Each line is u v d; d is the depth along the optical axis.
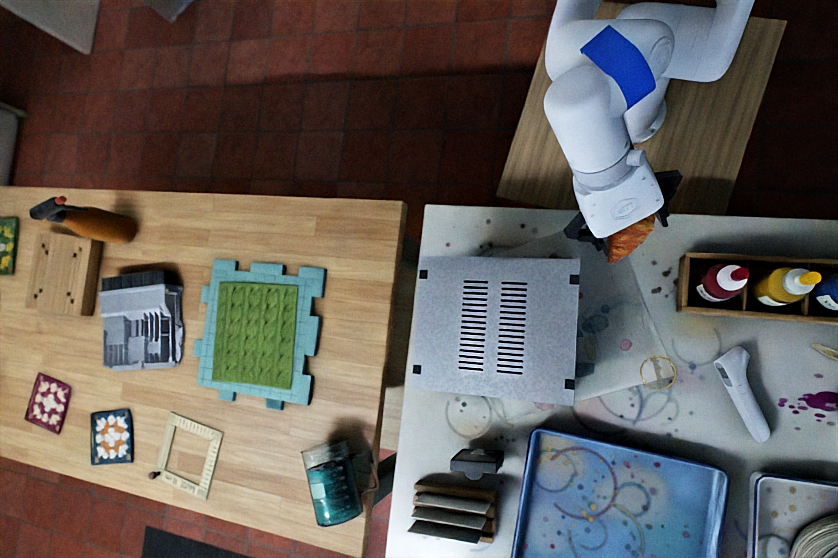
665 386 0.860
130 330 1.185
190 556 2.072
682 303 0.819
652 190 0.665
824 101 1.530
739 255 0.800
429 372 0.809
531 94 1.083
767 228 0.834
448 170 1.881
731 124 0.958
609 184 0.628
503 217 0.972
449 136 1.892
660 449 0.854
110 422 1.195
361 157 1.999
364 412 1.004
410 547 0.971
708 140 0.968
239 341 1.088
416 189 1.914
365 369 1.011
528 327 0.768
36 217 1.041
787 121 1.555
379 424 1.007
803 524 0.780
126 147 2.390
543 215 0.949
